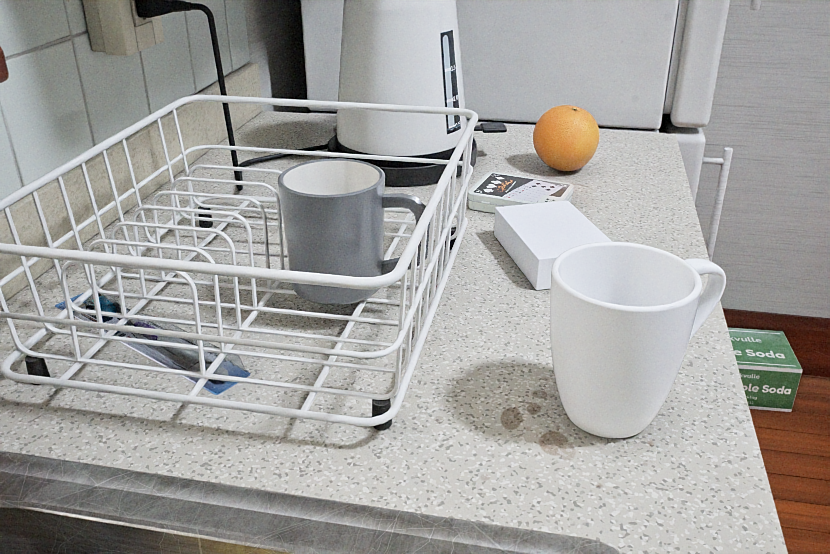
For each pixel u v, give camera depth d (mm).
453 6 855
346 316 586
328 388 507
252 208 769
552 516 438
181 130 918
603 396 469
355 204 559
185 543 431
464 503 448
